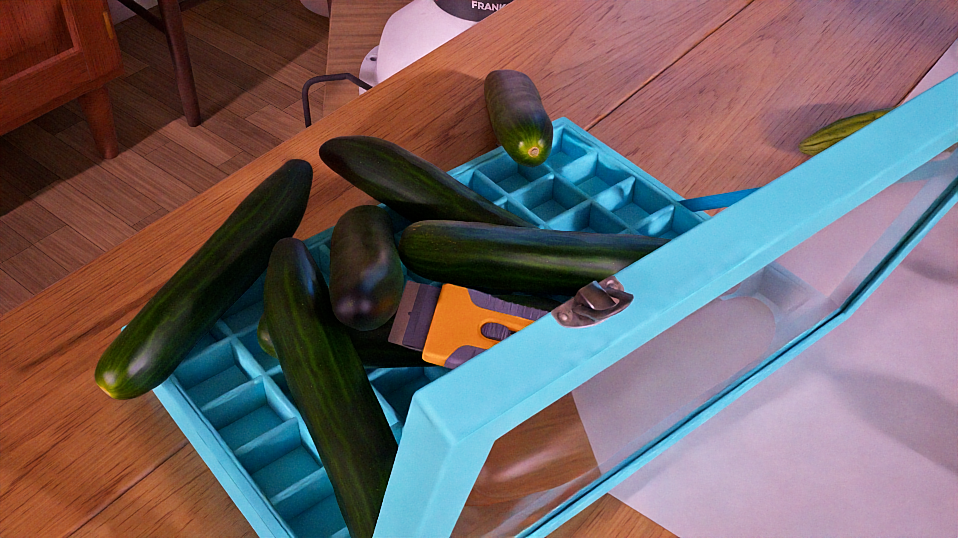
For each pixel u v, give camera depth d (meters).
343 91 1.112
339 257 0.534
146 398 0.602
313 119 2.089
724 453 0.577
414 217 0.657
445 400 0.273
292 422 0.557
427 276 0.581
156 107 2.115
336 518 0.537
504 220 0.625
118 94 2.148
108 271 0.679
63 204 1.888
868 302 0.665
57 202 1.892
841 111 0.821
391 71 1.056
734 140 0.791
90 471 0.564
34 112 1.767
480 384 0.277
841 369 0.623
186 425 0.565
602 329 0.294
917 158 0.368
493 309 0.531
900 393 0.610
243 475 0.530
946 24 0.921
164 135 2.045
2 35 1.634
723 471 0.568
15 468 0.565
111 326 0.643
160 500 0.551
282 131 2.059
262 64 2.236
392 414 0.562
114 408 0.596
